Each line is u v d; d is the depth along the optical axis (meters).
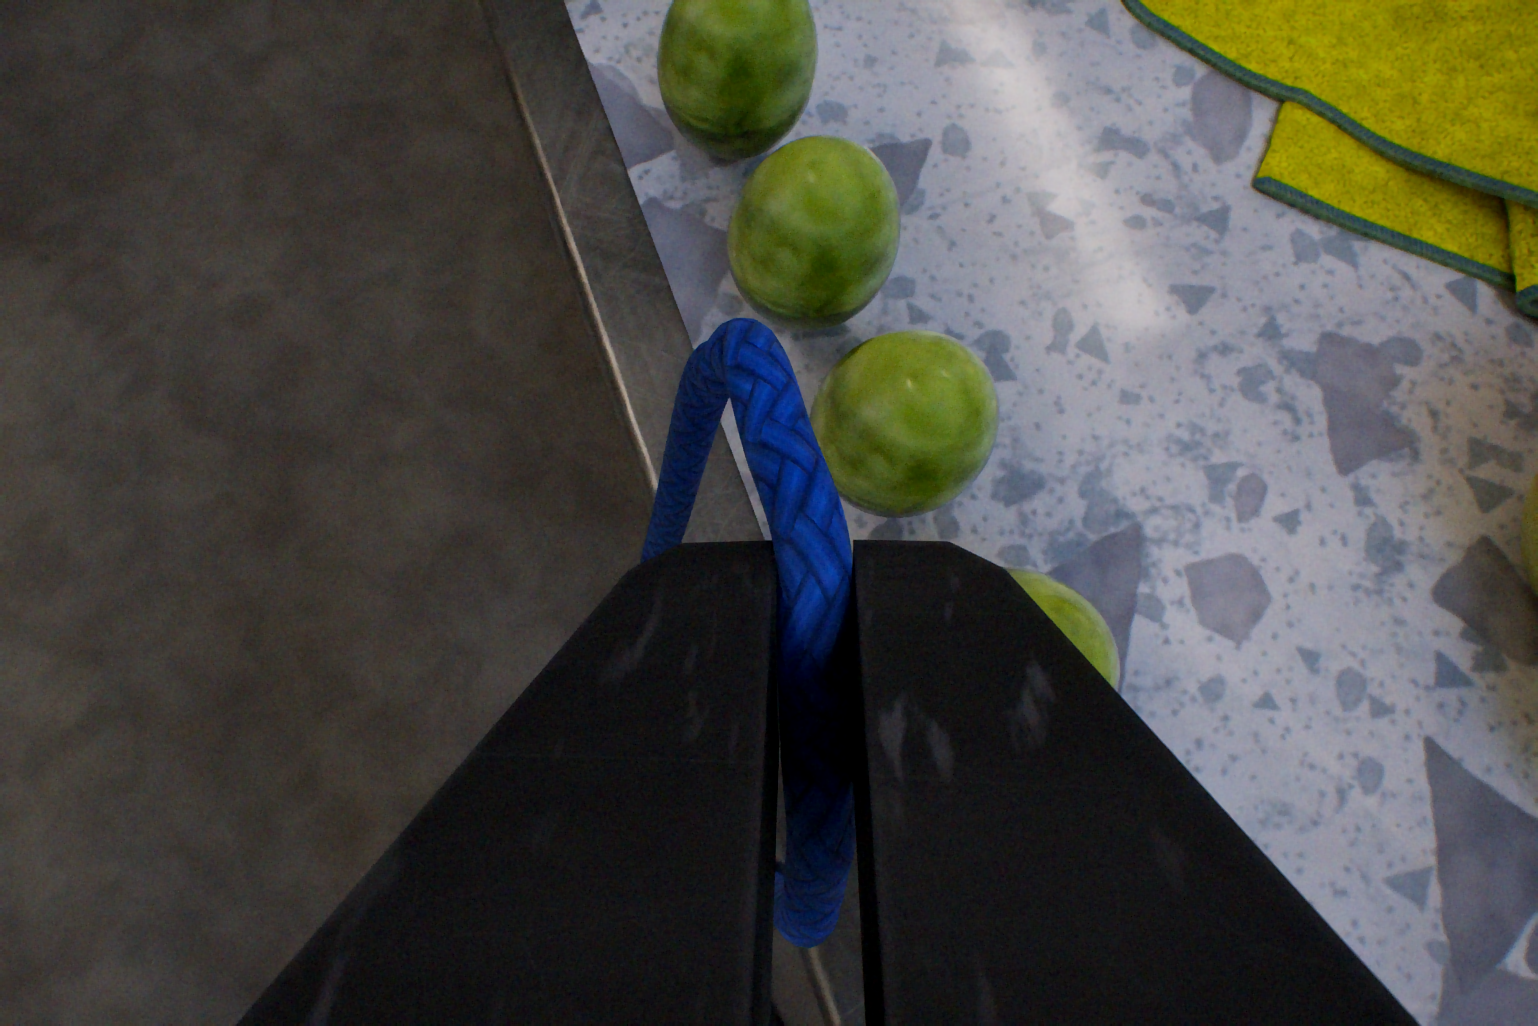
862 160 0.200
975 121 0.274
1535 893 0.219
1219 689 0.230
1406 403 0.254
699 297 0.255
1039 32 0.284
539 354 1.126
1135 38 0.284
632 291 0.256
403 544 1.055
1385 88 0.276
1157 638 0.233
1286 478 0.246
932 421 0.185
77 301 1.124
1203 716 0.228
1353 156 0.272
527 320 1.138
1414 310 0.262
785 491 0.099
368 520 1.062
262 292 1.136
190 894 0.947
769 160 0.210
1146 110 0.277
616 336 0.253
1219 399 0.252
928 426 0.186
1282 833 0.221
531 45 0.278
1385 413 0.252
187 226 1.157
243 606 1.030
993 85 0.278
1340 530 0.243
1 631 1.013
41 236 1.146
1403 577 0.240
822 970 0.211
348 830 0.969
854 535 0.238
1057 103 0.277
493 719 1.006
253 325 1.123
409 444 1.088
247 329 1.121
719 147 0.246
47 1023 0.910
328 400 1.100
